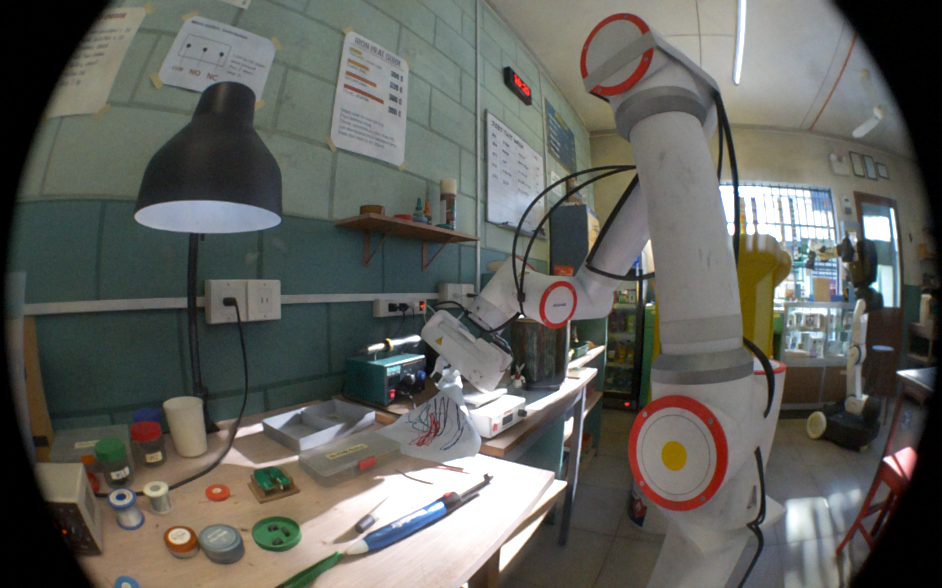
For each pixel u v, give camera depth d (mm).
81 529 94
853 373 1281
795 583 486
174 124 462
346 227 906
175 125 464
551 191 2256
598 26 317
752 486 303
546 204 2166
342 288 904
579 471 1723
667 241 297
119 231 396
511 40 1766
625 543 1135
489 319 647
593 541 1186
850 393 1288
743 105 2077
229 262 630
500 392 702
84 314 331
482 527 356
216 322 571
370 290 991
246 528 289
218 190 191
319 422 618
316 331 837
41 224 204
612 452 2035
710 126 359
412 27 1047
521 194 1821
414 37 1064
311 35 709
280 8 598
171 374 509
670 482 268
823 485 959
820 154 1903
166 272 502
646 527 1179
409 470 495
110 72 259
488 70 1533
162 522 231
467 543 325
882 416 1177
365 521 337
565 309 576
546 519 1357
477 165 1447
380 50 933
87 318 337
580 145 2984
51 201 221
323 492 406
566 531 1179
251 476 372
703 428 245
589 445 1867
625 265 553
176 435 396
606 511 1398
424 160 1168
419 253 1169
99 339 363
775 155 2245
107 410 363
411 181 1118
